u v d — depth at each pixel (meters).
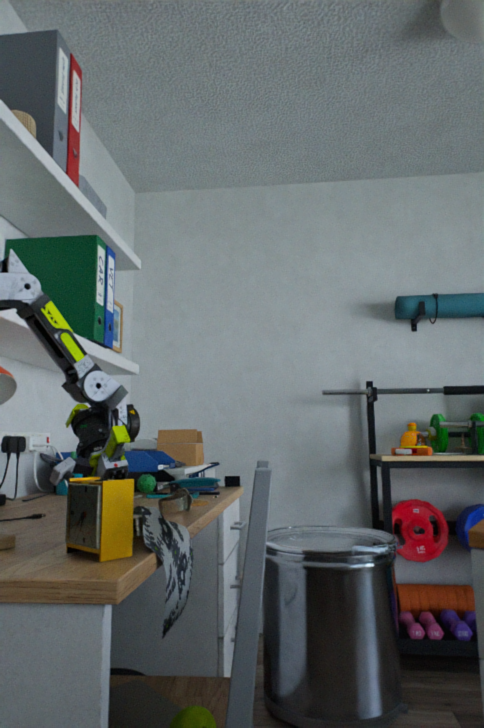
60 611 0.640
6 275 0.899
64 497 1.628
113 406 0.989
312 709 1.704
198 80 2.094
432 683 2.057
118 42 1.897
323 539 2.041
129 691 0.980
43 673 0.632
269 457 2.731
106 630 0.642
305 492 2.688
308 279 2.842
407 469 2.653
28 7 1.749
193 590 1.565
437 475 2.634
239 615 0.705
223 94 2.177
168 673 1.540
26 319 0.969
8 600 0.638
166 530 0.878
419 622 2.391
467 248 2.778
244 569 0.714
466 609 2.379
